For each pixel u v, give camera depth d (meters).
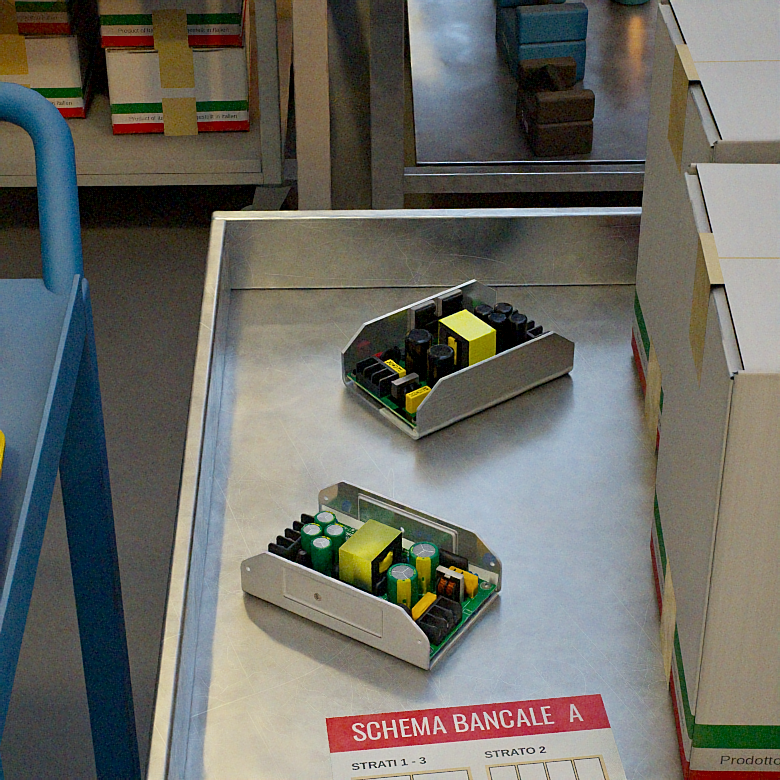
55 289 1.178
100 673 1.338
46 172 1.211
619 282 1.411
